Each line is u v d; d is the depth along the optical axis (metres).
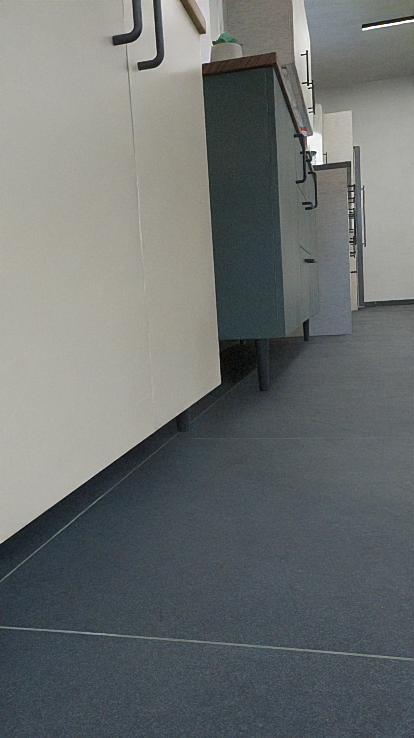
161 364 0.803
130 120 0.720
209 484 0.798
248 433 1.078
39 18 0.515
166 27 0.880
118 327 0.660
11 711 0.376
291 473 0.824
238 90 1.418
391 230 7.434
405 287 7.481
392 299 7.534
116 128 0.676
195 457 0.938
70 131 0.564
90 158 0.605
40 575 0.561
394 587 0.497
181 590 0.514
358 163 6.539
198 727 0.351
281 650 0.420
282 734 0.342
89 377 0.584
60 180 0.540
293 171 1.824
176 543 0.613
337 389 1.491
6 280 0.450
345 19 5.577
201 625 0.458
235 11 3.208
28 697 0.388
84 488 0.816
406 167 7.304
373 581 0.509
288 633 0.440
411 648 0.414
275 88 1.426
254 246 1.456
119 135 0.684
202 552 0.587
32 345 0.483
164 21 0.872
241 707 0.365
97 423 0.598
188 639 0.440
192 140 1.004
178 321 0.887
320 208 3.234
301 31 3.724
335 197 3.209
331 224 3.232
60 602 0.508
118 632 0.456
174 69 0.914
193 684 0.390
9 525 0.444
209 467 0.878
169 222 0.860
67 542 0.634
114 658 0.423
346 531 0.617
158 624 0.463
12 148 0.465
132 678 0.400
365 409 1.226
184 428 1.121
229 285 1.483
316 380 1.663
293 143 1.853
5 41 0.462
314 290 2.647
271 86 1.402
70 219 0.556
